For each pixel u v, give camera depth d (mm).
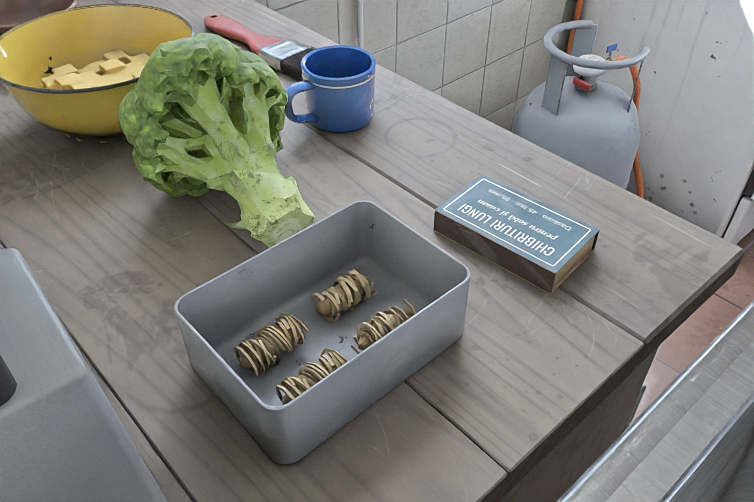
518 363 448
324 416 384
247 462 394
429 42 1481
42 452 212
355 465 392
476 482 384
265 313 473
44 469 216
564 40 1858
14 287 234
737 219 1709
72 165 621
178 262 523
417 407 422
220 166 513
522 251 498
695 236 543
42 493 220
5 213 569
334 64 678
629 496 368
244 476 388
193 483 385
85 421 216
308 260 477
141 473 244
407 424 413
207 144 519
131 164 622
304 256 472
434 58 1520
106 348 459
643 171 1847
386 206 574
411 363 426
